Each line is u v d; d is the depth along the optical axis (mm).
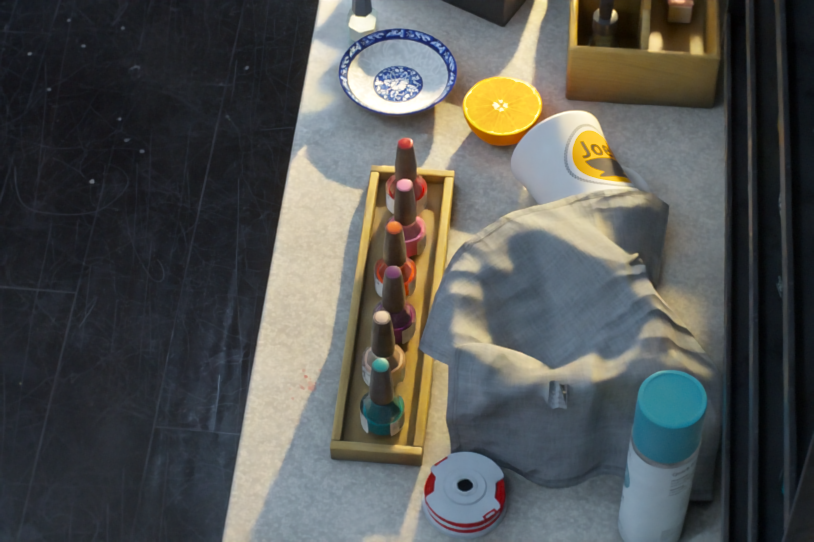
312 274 1730
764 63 1353
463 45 1896
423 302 1701
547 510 1581
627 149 1813
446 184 1767
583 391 1522
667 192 1781
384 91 1853
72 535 2599
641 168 1798
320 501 1589
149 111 3060
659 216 1687
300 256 1743
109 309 2828
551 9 1924
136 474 2657
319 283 1724
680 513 1515
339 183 1793
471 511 1554
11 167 2996
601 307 1585
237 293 2842
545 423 1543
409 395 1643
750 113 1308
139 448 2683
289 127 3035
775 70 1348
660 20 1904
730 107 1503
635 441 1453
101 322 2814
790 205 1071
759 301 1228
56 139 3029
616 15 1821
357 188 1789
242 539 1569
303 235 1757
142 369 2763
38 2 3214
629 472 1488
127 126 3042
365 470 1607
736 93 1531
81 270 2872
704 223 1758
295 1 3202
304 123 1838
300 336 1690
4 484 2649
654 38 1889
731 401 1355
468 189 1786
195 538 2595
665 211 1700
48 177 2982
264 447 1622
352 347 1660
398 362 1631
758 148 1305
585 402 1529
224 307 2827
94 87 3094
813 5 1184
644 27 1799
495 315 1588
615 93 1836
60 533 2601
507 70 1875
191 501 2630
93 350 2784
